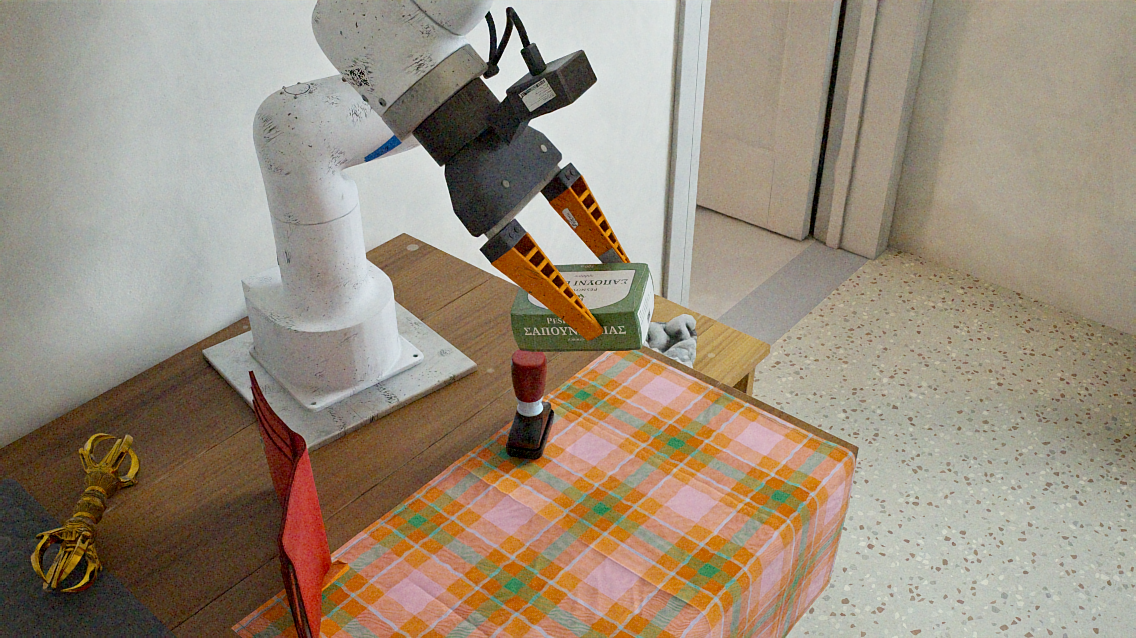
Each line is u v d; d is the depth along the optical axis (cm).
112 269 101.3
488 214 68.6
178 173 103.1
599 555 86.3
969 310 249.7
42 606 81.0
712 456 95.9
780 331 242.6
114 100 94.9
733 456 95.9
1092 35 218.5
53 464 94.7
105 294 101.7
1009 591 180.4
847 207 265.5
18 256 93.2
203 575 84.3
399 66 67.7
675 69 165.4
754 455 96.0
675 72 165.7
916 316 247.6
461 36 69.4
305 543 76.4
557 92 65.7
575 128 150.9
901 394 224.2
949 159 252.2
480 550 86.6
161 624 79.8
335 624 80.4
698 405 101.7
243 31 102.8
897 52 238.5
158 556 85.9
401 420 100.0
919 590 180.8
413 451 96.5
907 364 232.6
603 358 107.8
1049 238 244.7
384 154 94.7
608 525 89.0
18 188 90.9
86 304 100.4
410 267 121.8
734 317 247.1
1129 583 181.6
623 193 167.1
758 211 277.2
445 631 79.9
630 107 159.7
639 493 92.1
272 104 89.0
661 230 180.7
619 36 150.9
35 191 92.2
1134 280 235.8
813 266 265.3
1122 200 229.7
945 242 262.8
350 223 95.6
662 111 167.0
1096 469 205.2
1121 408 220.3
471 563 85.5
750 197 276.7
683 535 88.1
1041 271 249.6
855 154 257.3
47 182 92.8
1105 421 216.9
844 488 96.1
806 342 239.2
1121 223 232.1
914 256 269.4
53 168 92.8
